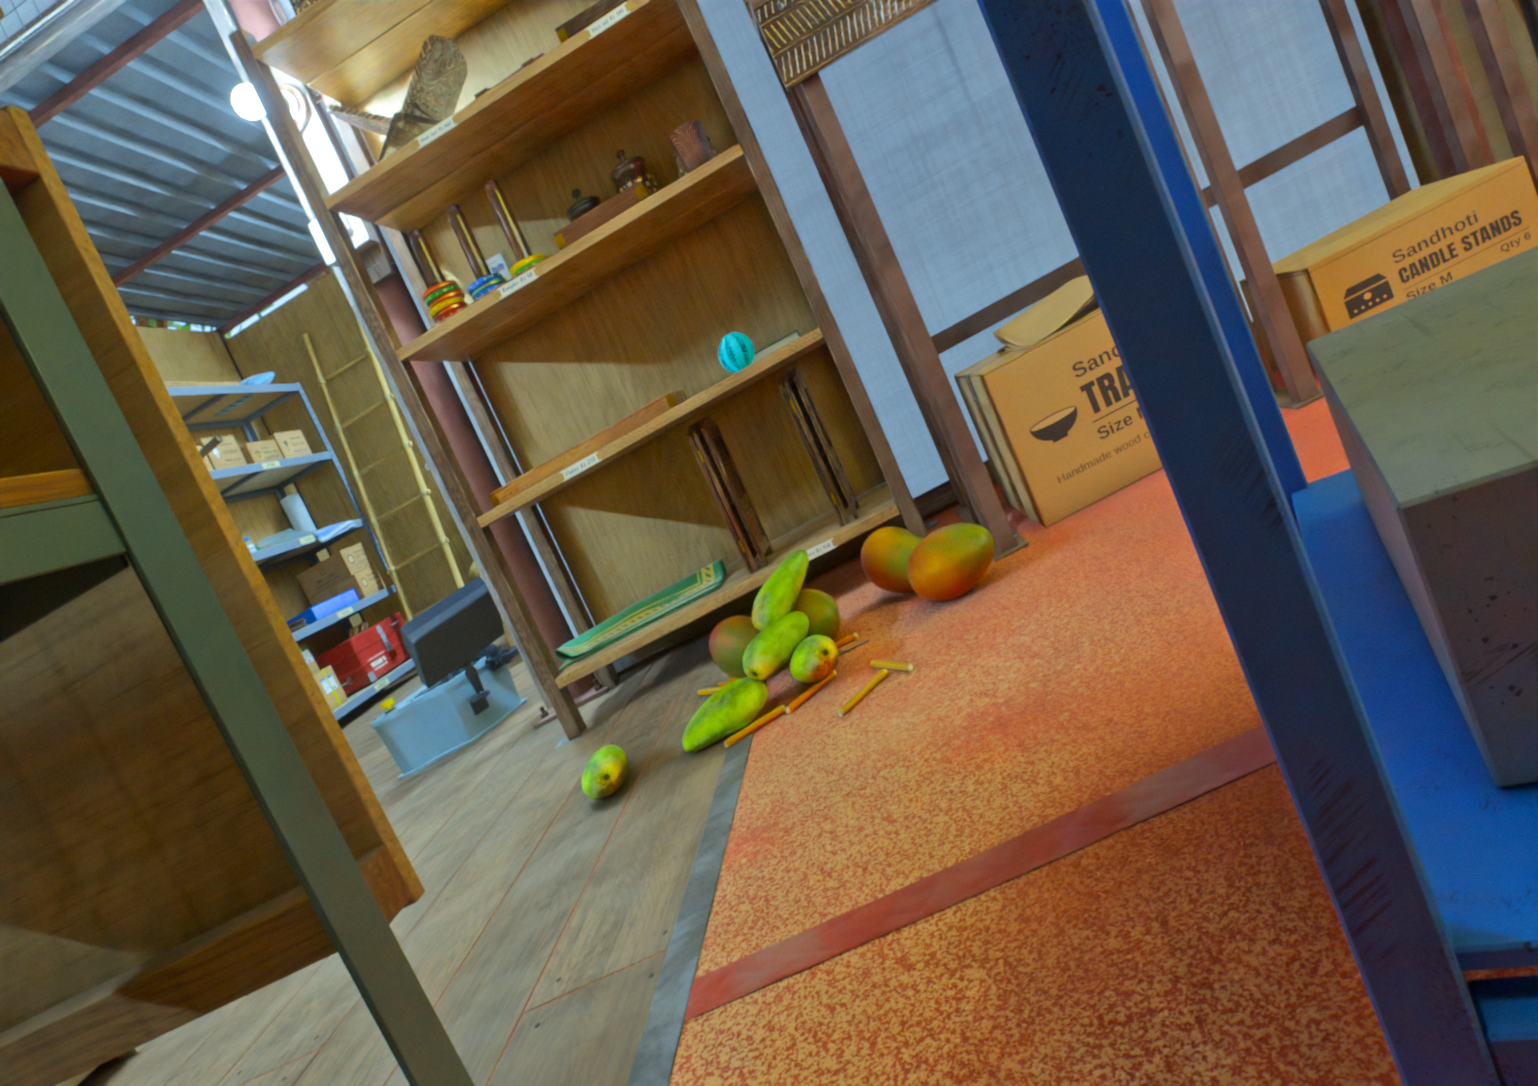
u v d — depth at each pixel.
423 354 1.662
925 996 0.566
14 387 0.551
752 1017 0.636
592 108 1.776
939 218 1.822
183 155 3.827
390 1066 0.841
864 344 1.872
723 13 1.799
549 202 1.864
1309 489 0.598
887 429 1.894
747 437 1.900
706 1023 0.657
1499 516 0.263
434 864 1.399
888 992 0.587
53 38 1.948
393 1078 0.816
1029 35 0.215
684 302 1.869
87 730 0.583
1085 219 0.221
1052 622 1.038
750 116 1.824
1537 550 0.261
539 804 1.415
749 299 1.856
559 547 1.976
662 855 0.983
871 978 0.610
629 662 2.044
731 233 1.839
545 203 1.865
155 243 4.303
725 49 1.809
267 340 5.390
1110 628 0.940
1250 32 1.714
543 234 1.875
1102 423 1.384
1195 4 1.716
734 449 1.906
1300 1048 0.406
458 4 1.724
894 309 1.482
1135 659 0.846
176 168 3.828
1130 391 1.375
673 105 1.811
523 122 1.674
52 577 0.518
